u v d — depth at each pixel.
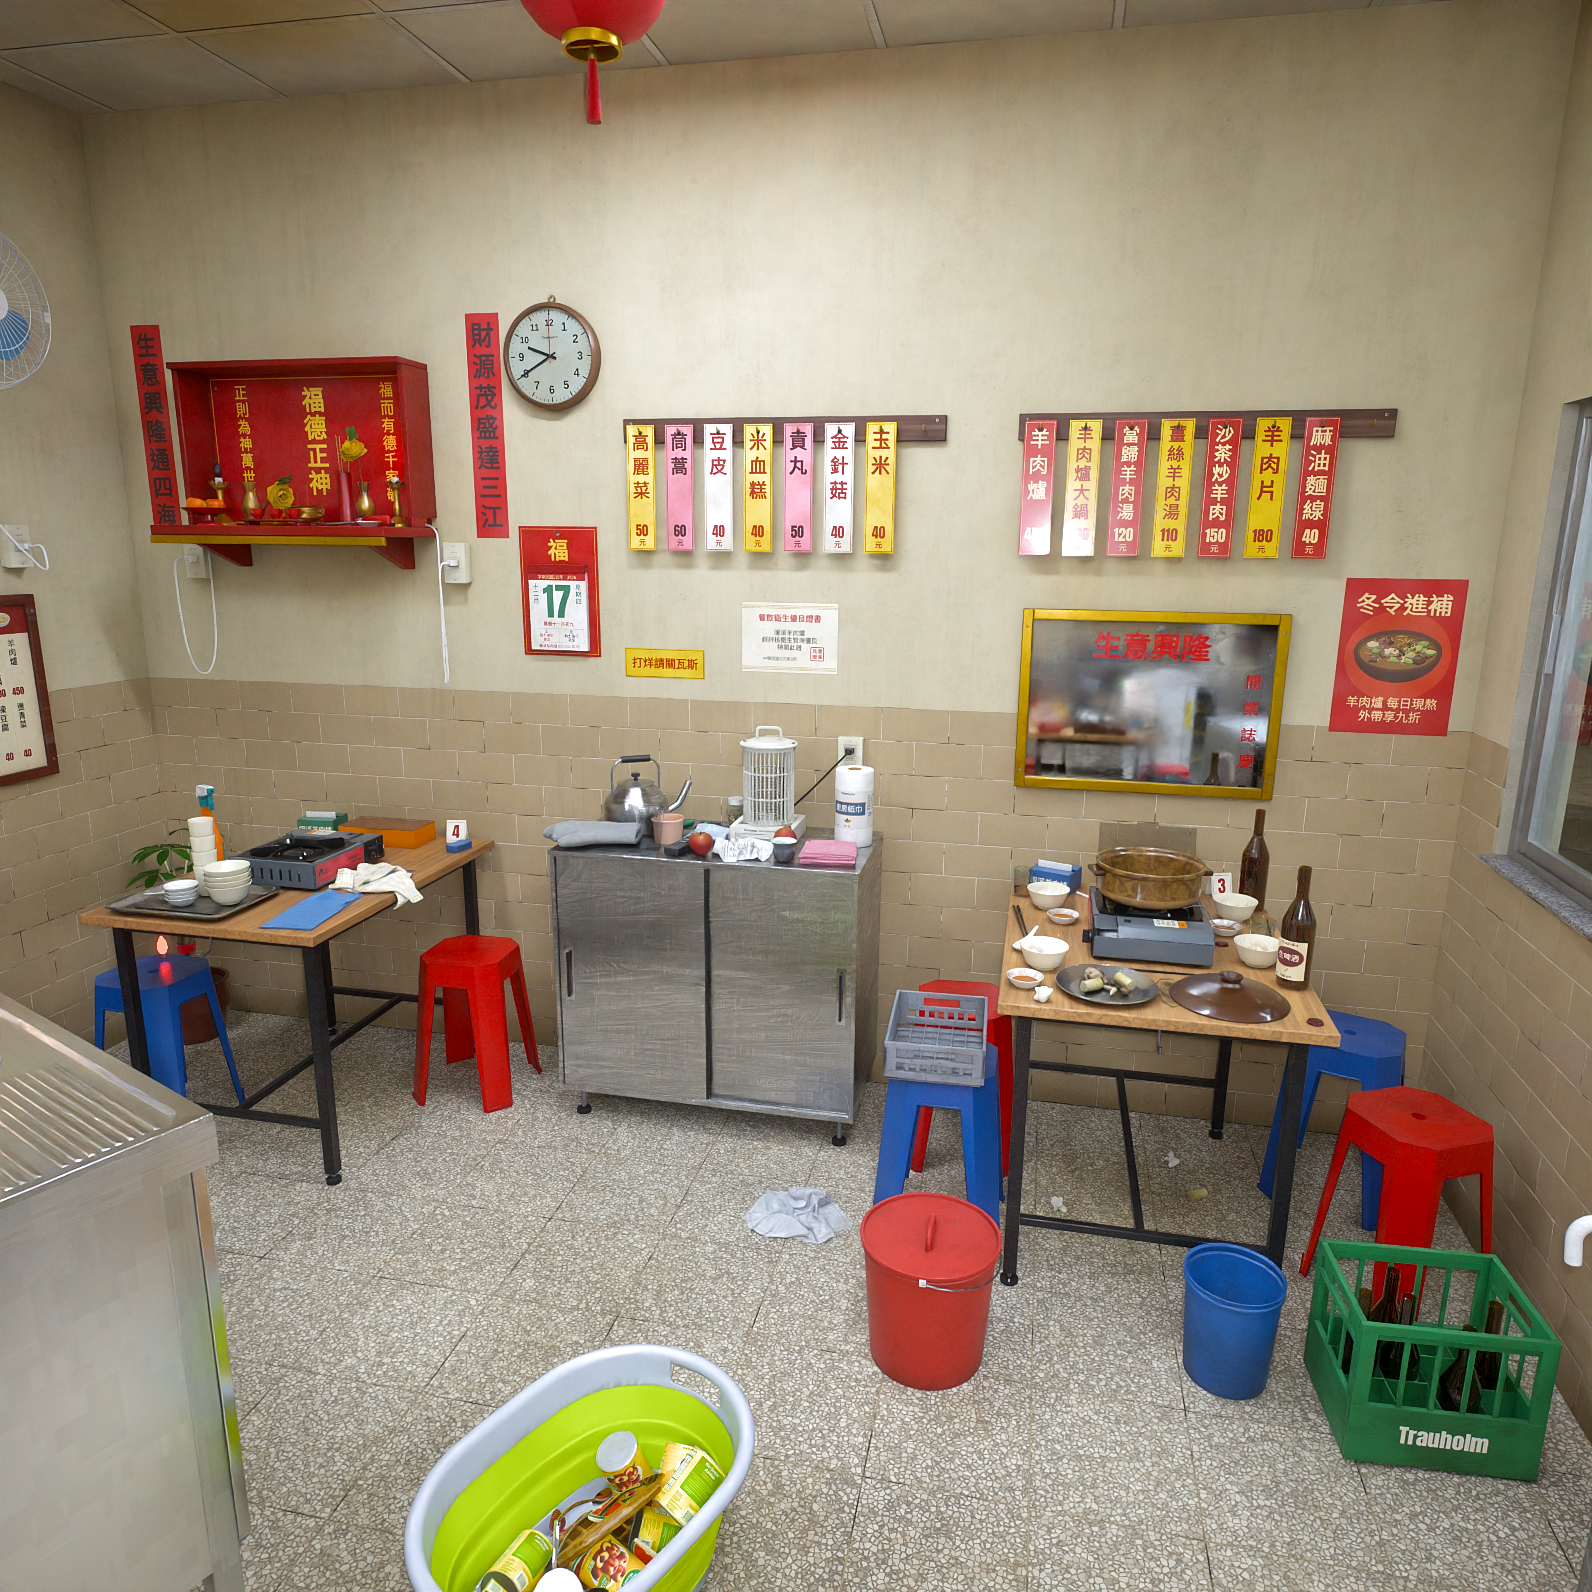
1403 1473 2.093
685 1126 3.303
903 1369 2.284
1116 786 3.183
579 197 3.165
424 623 3.567
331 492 3.523
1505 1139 2.621
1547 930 2.472
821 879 3.013
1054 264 2.939
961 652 3.218
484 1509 1.837
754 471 3.196
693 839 3.076
